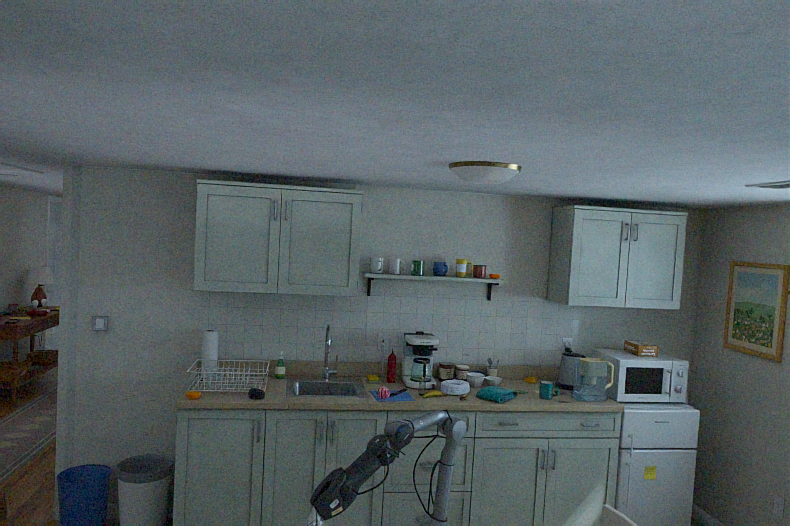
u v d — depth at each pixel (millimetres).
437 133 1811
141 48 1109
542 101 1341
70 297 3499
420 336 3623
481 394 3389
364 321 3781
